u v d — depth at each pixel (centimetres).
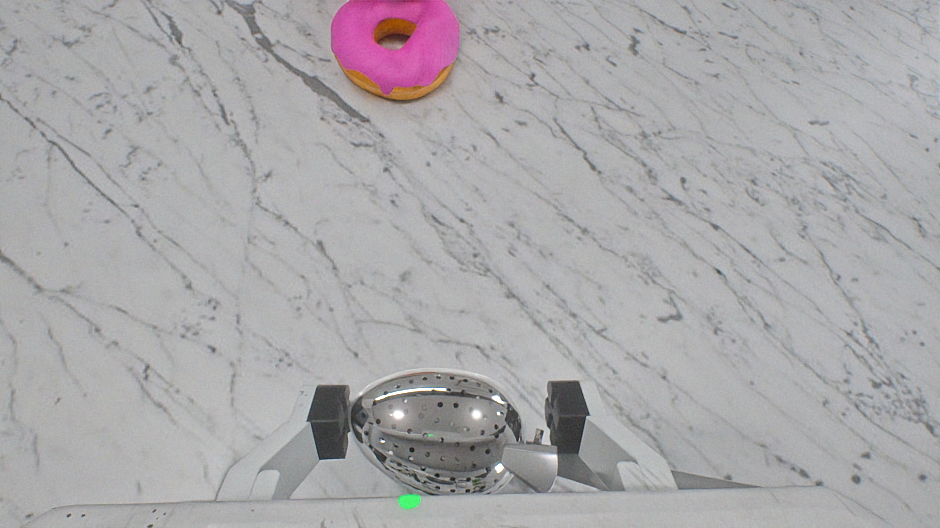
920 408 35.7
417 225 37.4
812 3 47.0
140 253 35.3
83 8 41.2
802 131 42.4
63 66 39.4
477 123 40.5
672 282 37.4
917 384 36.3
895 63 45.5
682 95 42.7
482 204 38.3
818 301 37.7
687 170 40.5
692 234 38.7
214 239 36.0
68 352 32.9
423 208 37.8
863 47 45.8
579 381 16.0
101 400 32.2
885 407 35.6
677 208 39.3
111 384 32.5
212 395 32.7
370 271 36.0
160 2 41.9
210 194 37.0
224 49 41.0
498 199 38.5
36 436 31.3
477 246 37.2
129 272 34.8
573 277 37.0
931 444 35.0
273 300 34.9
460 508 11.2
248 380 33.2
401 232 37.1
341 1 43.3
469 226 37.6
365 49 37.2
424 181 38.5
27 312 33.5
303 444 14.4
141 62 40.0
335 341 34.3
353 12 38.2
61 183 36.5
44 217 35.6
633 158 40.5
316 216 37.0
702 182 40.2
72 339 33.2
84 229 35.5
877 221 40.2
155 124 38.4
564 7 44.8
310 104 39.9
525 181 39.1
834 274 38.5
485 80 41.8
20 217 35.5
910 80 45.0
